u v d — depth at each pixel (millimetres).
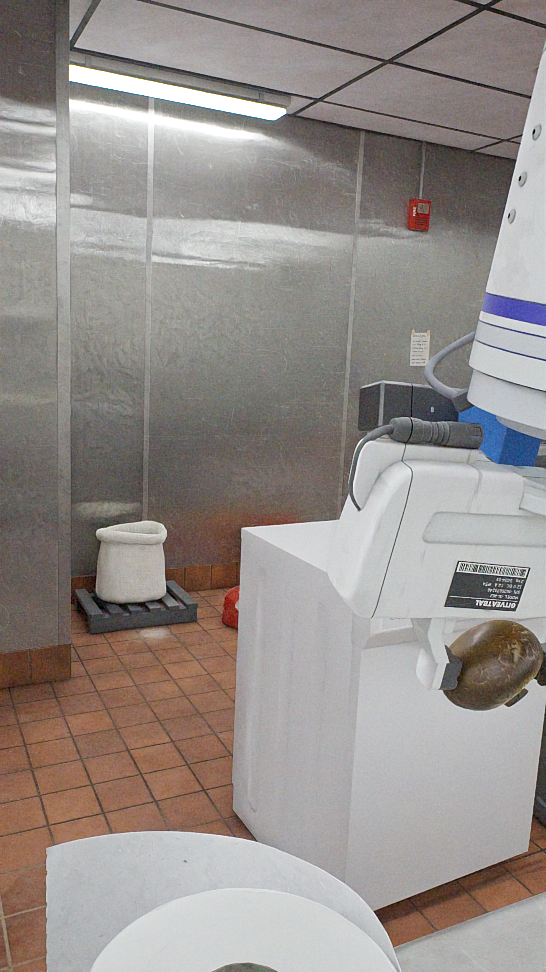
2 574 2911
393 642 1657
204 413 4110
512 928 630
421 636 376
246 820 2193
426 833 1837
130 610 3645
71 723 2742
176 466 4095
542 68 310
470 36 2928
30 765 2460
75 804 2265
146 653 3392
